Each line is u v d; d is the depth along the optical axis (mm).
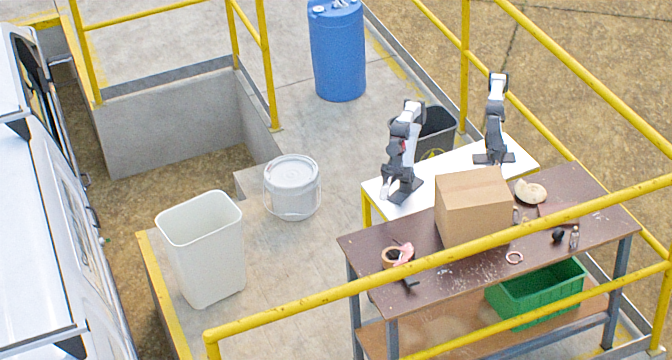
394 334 3868
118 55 6930
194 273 4747
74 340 3323
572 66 4477
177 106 6652
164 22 7256
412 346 4331
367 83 6446
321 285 5023
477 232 3956
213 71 6682
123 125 6573
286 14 7229
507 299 4284
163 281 5111
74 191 4843
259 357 4671
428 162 4513
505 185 3935
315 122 6141
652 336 4484
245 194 5951
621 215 4124
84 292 3882
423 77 6352
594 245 3995
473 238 3975
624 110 4178
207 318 4891
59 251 3909
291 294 4986
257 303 4951
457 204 3870
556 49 4584
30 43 6072
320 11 5957
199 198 4875
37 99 5398
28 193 4109
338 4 5997
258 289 5028
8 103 4662
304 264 5151
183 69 6553
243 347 4727
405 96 6302
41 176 4313
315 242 5279
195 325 4858
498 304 4398
